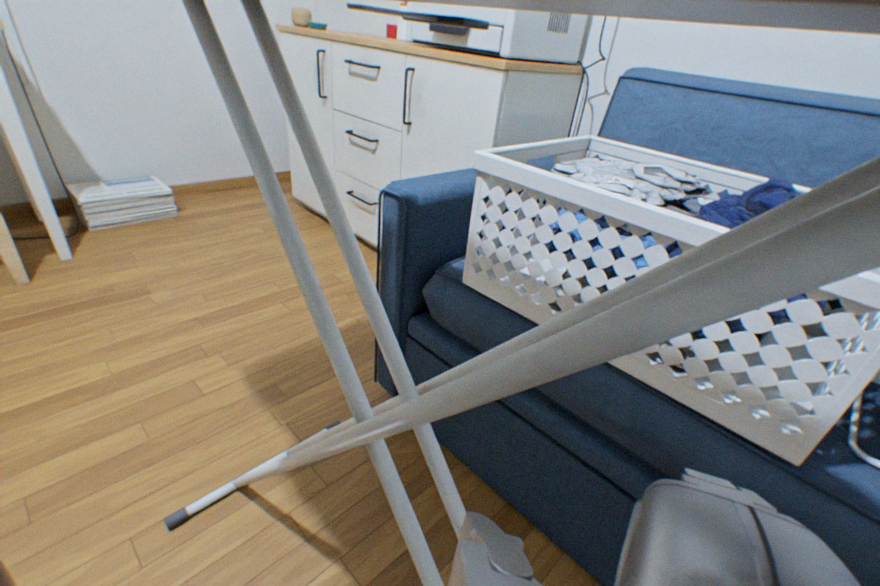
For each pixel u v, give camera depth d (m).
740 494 0.125
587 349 0.171
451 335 0.910
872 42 0.945
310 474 0.927
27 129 1.689
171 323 1.308
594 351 0.170
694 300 0.137
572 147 0.913
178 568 0.746
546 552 0.838
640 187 0.688
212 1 1.923
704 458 0.585
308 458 0.469
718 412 0.575
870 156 0.778
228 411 1.047
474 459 0.942
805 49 1.020
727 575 0.062
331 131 1.755
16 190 1.741
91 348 1.180
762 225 0.213
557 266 0.676
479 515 0.143
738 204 0.668
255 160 0.401
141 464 0.904
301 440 0.999
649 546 0.071
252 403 1.077
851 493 0.512
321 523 0.839
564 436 0.731
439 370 0.929
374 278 1.674
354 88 1.571
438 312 0.892
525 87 1.219
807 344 0.483
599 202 0.588
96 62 1.744
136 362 1.153
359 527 0.840
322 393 1.132
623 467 0.670
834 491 0.514
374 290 0.450
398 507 0.420
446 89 1.278
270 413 1.056
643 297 0.154
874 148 0.774
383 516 0.865
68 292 1.384
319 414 1.071
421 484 0.935
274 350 1.255
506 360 0.213
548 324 0.329
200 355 1.203
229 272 1.595
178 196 2.150
